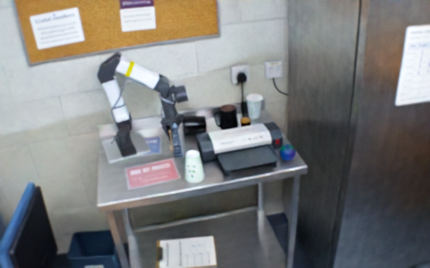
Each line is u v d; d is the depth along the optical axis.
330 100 1.592
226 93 2.025
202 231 2.274
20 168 1.985
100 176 1.685
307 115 1.857
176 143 1.742
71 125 1.932
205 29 1.826
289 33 1.890
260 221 2.308
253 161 1.643
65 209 2.168
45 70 1.770
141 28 1.761
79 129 1.952
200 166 1.596
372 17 1.215
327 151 1.701
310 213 2.013
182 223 2.389
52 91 1.826
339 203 1.658
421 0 1.219
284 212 2.451
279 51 1.970
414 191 1.674
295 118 2.018
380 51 1.283
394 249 1.859
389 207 1.686
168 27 1.786
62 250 2.310
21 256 1.400
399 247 1.861
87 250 2.280
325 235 1.855
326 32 1.514
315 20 1.587
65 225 2.222
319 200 1.871
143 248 2.186
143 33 1.776
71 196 2.134
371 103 1.381
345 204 1.609
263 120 1.997
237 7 1.817
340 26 1.397
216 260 2.072
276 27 1.904
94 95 1.883
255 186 2.364
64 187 2.097
